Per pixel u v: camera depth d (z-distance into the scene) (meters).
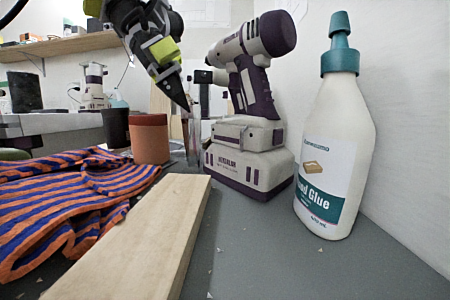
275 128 0.181
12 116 0.244
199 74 0.401
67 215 0.078
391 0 0.094
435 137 0.076
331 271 0.078
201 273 0.080
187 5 0.774
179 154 0.337
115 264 0.064
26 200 0.081
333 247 0.096
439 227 0.070
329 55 0.096
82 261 0.062
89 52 0.797
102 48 0.787
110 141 0.255
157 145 0.262
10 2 0.673
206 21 0.803
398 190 0.101
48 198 0.091
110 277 0.057
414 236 0.084
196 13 0.789
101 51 0.802
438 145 0.074
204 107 0.427
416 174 0.088
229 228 0.124
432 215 0.075
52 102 0.847
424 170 0.082
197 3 0.774
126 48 0.810
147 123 0.243
